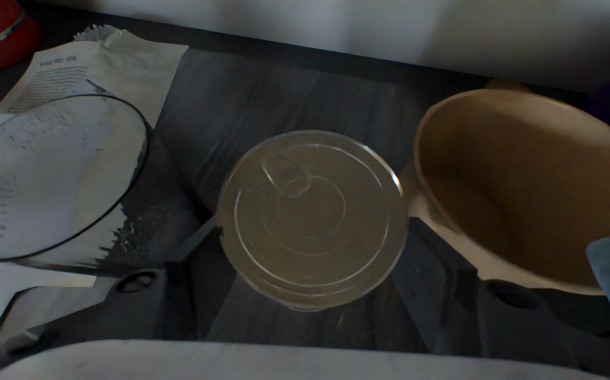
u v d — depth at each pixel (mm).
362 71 301
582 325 167
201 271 76
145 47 335
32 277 192
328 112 268
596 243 100
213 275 85
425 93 277
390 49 298
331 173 106
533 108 148
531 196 173
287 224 95
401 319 171
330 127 258
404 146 243
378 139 248
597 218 136
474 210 198
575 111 137
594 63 246
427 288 74
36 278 192
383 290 181
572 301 174
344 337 167
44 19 387
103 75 305
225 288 97
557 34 237
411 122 257
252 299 181
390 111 266
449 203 202
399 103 271
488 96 149
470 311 58
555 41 241
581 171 145
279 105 276
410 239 87
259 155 111
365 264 87
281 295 82
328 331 169
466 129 172
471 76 290
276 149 112
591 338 50
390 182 101
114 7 374
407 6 256
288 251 90
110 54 313
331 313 175
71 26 375
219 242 91
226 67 312
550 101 142
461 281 63
